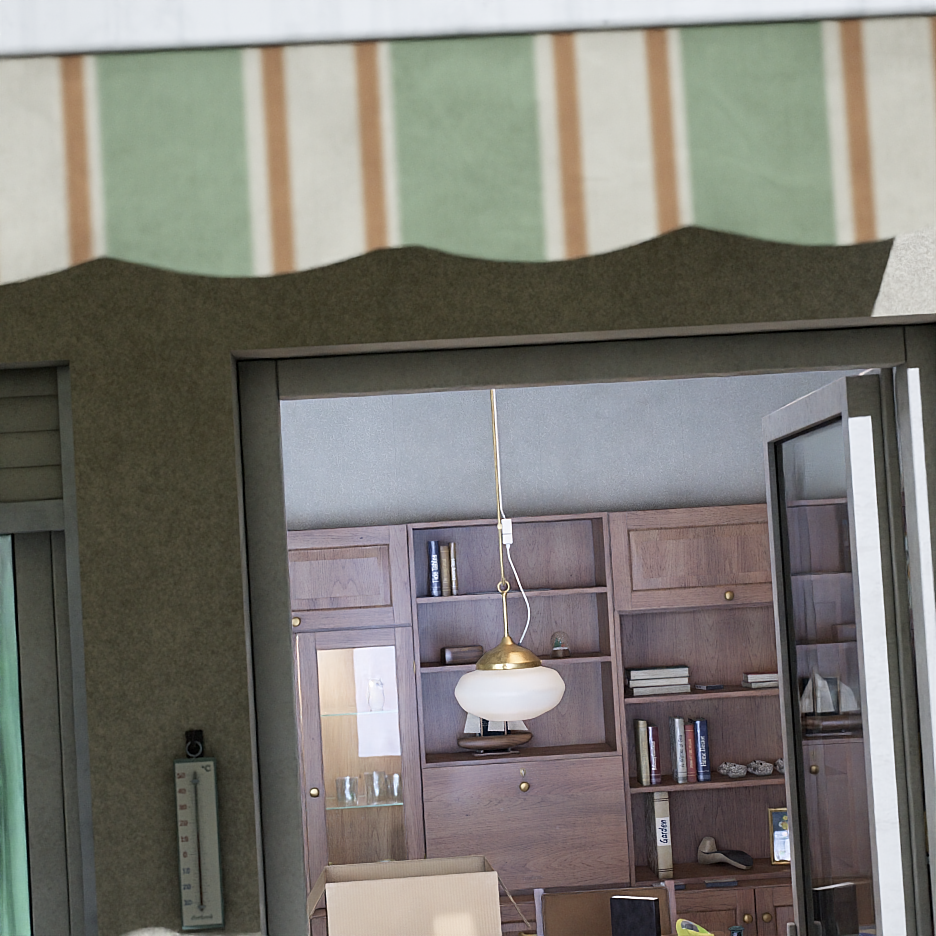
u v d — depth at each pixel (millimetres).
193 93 1526
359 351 3047
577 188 1536
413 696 7010
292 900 3032
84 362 2924
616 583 7061
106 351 2926
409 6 1527
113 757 2899
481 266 2957
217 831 2880
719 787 7068
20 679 3058
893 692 3209
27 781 3038
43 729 3043
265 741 3041
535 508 7458
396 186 1533
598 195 1534
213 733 2908
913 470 3110
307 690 6994
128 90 1524
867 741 3225
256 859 2902
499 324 2955
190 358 2931
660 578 7072
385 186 1532
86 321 2927
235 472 2927
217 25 1519
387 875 5614
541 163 1537
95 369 2924
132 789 2898
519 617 7406
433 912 5241
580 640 7412
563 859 7006
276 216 1526
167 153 1524
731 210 1534
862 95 1548
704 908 6883
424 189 1535
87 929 2963
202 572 2918
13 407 3002
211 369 2932
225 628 2915
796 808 4093
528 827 7005
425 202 1534
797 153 1542
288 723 3044
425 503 7440
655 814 7084
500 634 7400
